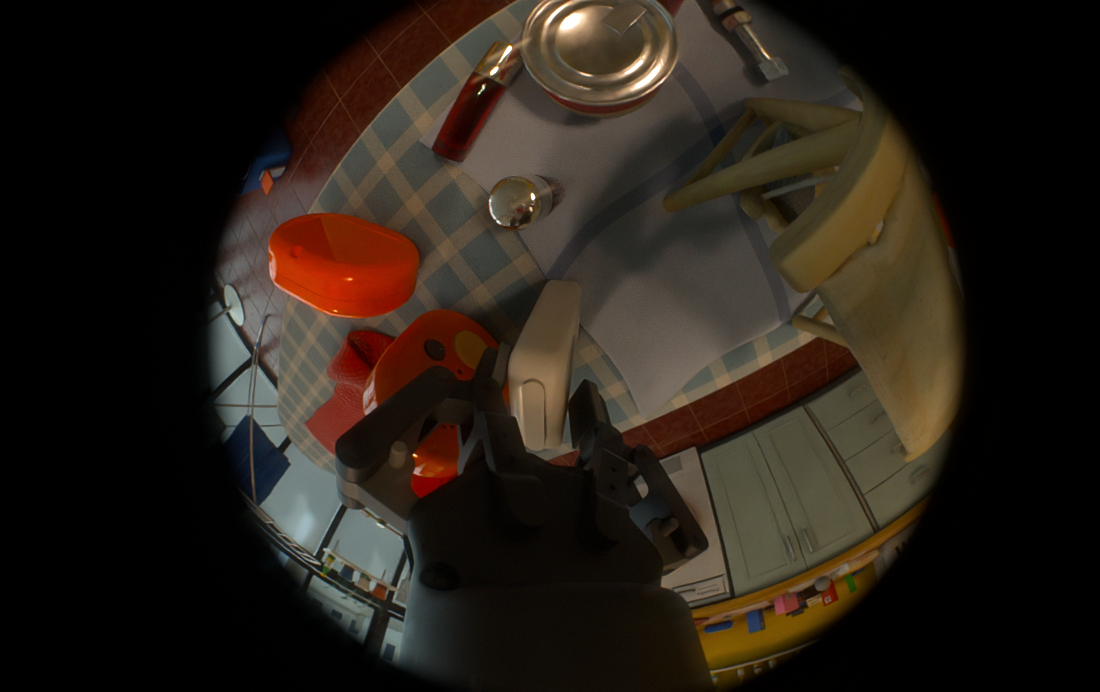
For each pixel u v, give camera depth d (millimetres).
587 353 256
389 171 183
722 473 1316
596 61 120
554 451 320
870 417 988
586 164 182
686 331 241
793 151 72
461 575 53
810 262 54
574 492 95
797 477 1054
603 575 71
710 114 160
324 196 188
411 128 167
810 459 1073
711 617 860
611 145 176
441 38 669
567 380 147
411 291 190
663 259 213
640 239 207
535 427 137
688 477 1417
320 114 755
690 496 1322
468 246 213
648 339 246
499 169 185
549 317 159
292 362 285
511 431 96
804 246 52
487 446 88
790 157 75
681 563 99
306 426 344
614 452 125
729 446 1412
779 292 219
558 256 214
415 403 88
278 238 125
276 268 126
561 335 144
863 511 735
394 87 754
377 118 160
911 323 58
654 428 1507
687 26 126
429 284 229
